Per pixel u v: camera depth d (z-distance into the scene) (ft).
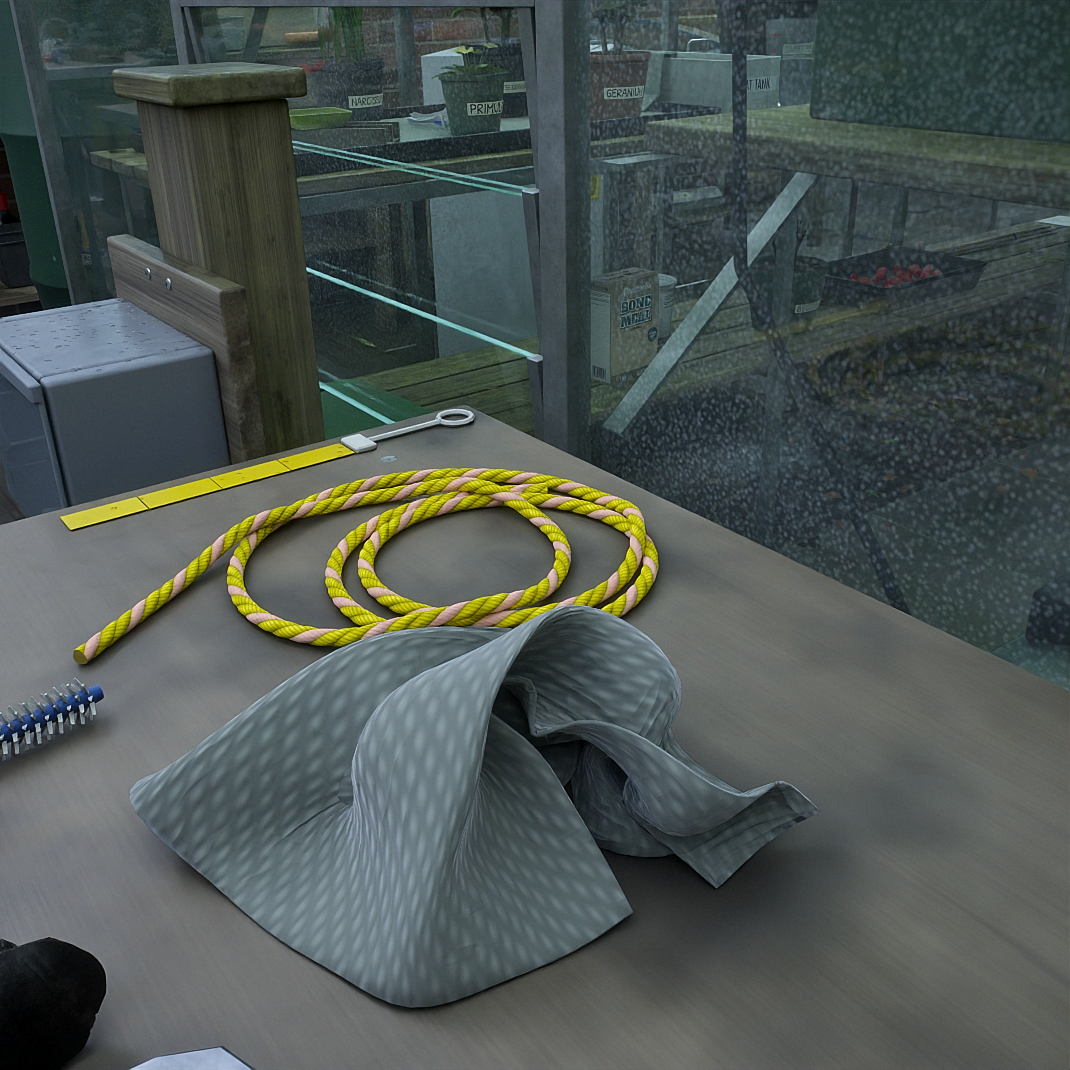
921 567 6.956
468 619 1.593
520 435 2.292
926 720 1.387
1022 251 9.530
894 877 1.147
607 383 6.607
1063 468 8.291
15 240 9.814
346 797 1.180
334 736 1.179
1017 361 10.597
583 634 1.154
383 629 1.541
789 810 1.189
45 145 5.473
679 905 1.119
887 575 2.079
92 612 1.675
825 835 1.205
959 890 1.129
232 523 1.944
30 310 11.574
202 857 1.160
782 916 1.103
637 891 1.137
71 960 0.954
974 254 9.469
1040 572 6.862
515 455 2.196
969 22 2.041
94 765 1.343
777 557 1.785
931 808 1.240
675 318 7.887
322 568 1.786
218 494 2.058
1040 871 1.150
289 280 2.539
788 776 1.295
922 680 1.465
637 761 1.099
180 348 2.352
